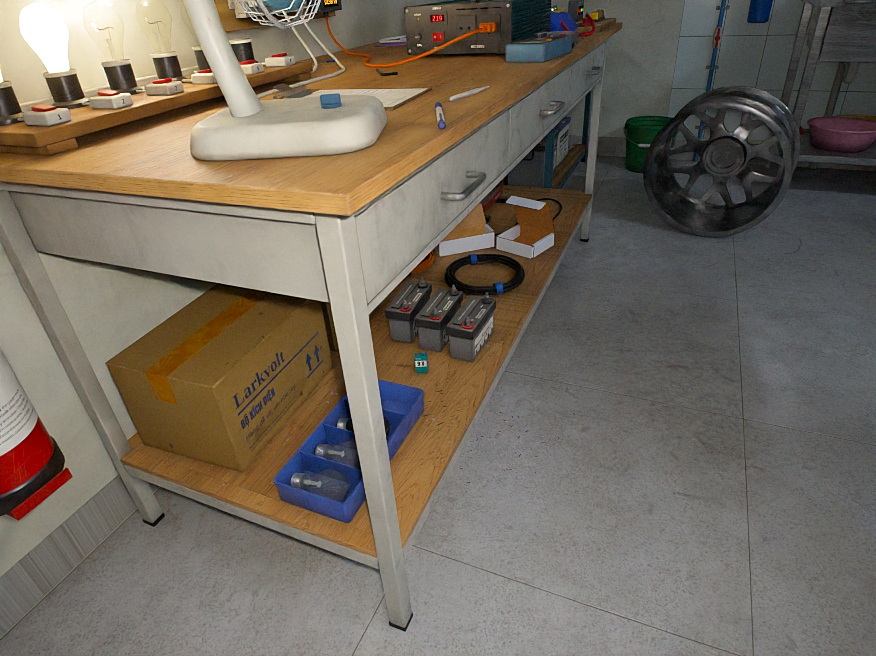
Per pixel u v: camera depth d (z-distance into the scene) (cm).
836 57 214.4
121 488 114.4
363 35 168.6
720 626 90.0
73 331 91.6
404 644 91.1
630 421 132.7
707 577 97.5
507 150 101.4
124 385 98.1
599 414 135.5
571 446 127.0
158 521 115.5
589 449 125.9
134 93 88.0
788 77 263.4
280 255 63.3
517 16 122.6
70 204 74.5
